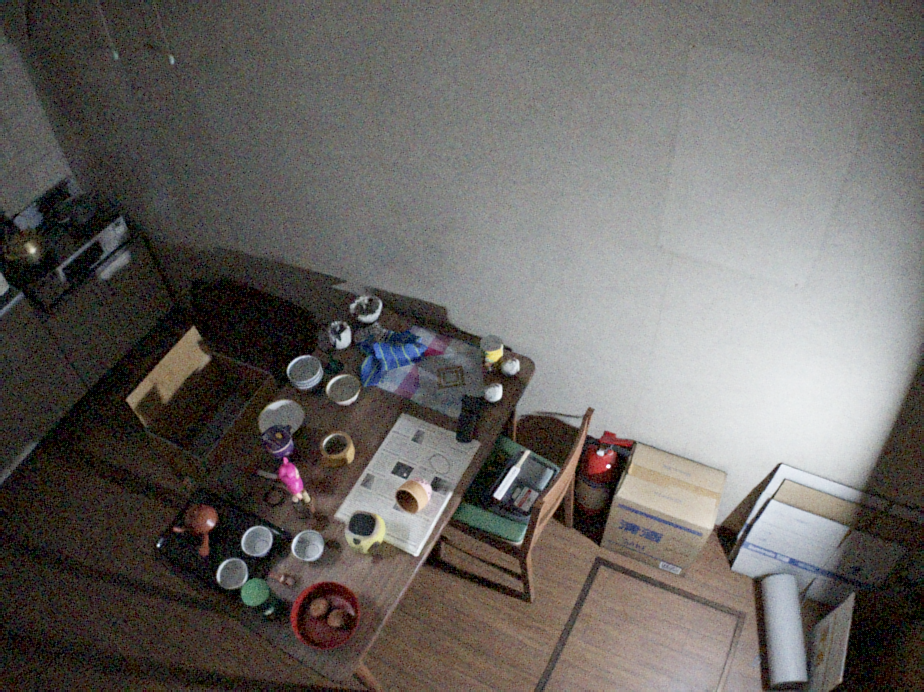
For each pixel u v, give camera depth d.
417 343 2.203
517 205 1.747
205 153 2.305
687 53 1.215
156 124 2.335
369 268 2.295
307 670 2.086
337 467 1.879
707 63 1.208
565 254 1.785
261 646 2.152
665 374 1.914
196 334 2.207
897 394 1.500
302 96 1.848
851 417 1.639
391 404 2.040
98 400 3.065
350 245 2.255
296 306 2.740
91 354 2.965
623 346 1.924
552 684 2.012
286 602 1.578
